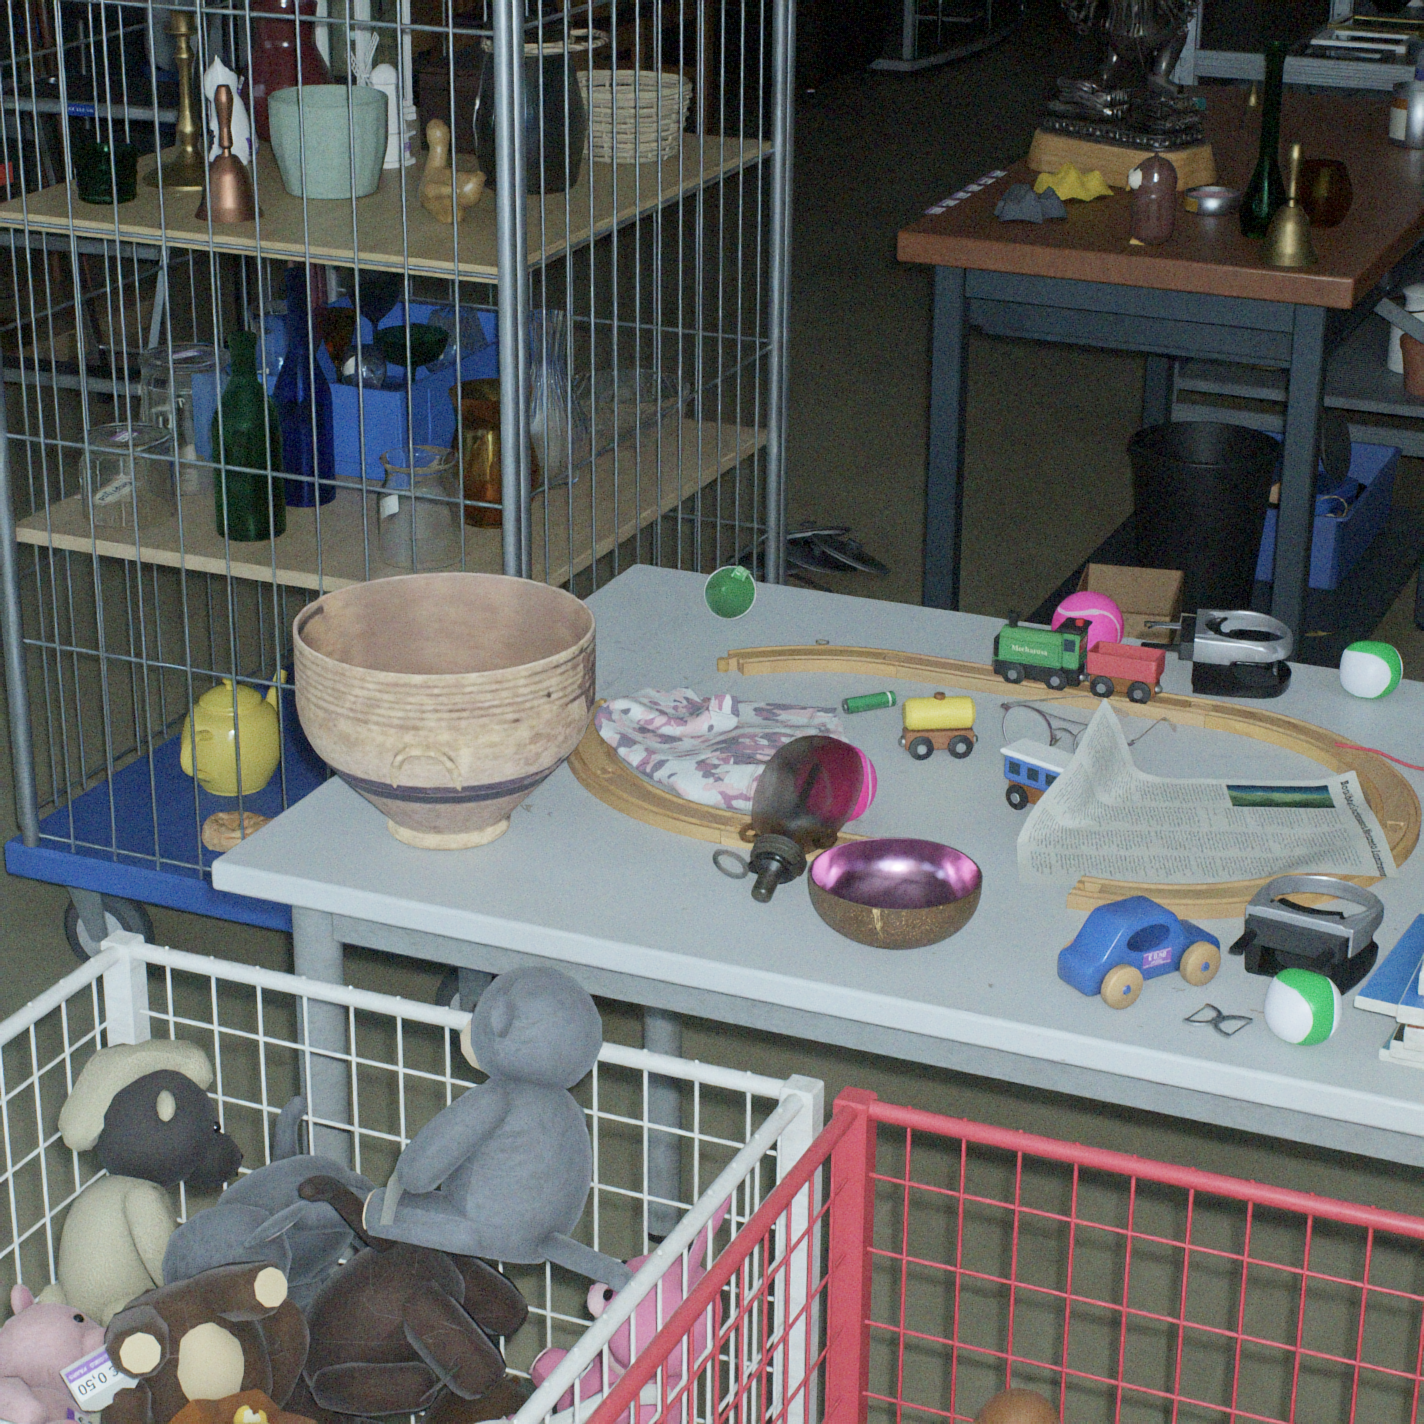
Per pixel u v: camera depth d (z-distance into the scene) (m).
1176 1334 3.152
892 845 2.366
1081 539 5.519
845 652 2.850
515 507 3.338
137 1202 2.256
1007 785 2.593
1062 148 4.334
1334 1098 2.110
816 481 5.826
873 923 2.253
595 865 2.437
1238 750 2.668
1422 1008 2.087
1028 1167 3.462
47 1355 2.120
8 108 5.694
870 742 2.679
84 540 3.613
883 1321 3.170
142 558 3.588
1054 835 2.492
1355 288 3.813
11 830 4.300
